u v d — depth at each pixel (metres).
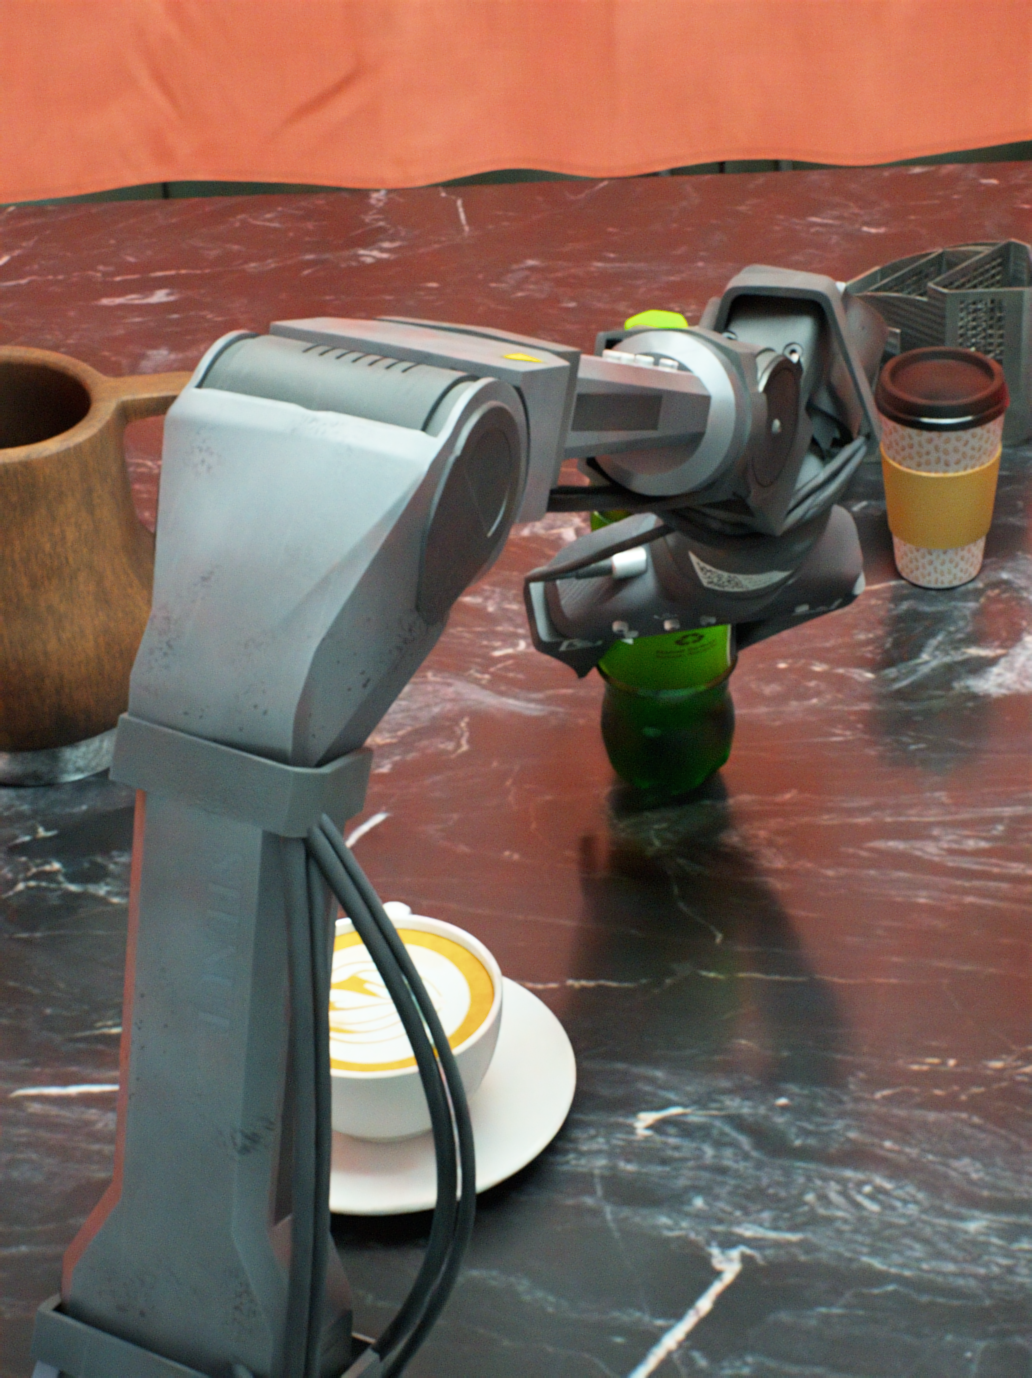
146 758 0.827
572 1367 1.128
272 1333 0.862
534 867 1.370
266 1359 0.864
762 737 1.440
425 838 1.391
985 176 1.906
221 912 0.834
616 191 1.915
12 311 1.826
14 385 1.427
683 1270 1.165
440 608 0.839
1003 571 1.544
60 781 1.437
